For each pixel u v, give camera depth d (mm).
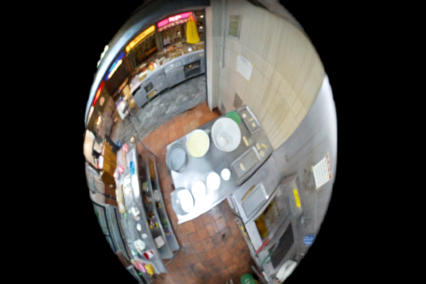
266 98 776
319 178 200
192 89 2656
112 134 2170
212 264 943
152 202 1033
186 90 2653
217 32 869
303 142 426
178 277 683
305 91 279
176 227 1258
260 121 1001
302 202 383
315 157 277
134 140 999
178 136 1994
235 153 866
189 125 2103
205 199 566
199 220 1341
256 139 923
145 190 1055
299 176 507
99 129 1150
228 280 694
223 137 930
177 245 1006
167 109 2353
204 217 1366
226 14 566
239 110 1060
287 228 487
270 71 575
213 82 1614
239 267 851
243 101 1201
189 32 861
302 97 333
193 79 2910
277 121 726
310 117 293
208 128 978
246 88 1032
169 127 2100
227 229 1263
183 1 313
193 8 531
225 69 1286
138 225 563
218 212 1400
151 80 2047
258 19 316
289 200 497
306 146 392
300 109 394
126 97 1795
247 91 1036
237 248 1077
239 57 877
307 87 242
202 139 841
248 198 720
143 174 1194
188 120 2162
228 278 727
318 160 234
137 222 579
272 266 293
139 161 1249
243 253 1006
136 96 1987
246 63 825
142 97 2192
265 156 844
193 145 819
